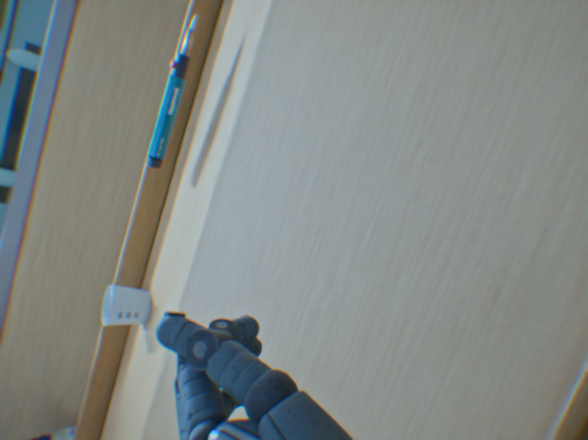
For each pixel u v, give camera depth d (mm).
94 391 684
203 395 139
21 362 772
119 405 664
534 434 183
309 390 308
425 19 280
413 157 268
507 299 204
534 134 207
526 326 195
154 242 660
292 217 365
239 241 435
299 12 418
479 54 241
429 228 249
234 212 456
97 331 836
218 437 122
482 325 212
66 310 789
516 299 201
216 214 492
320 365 304
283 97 414
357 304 285
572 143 192
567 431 159
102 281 810
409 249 258
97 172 744
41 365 795
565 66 200
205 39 606
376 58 313
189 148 606
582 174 186
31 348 775
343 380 283
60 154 702
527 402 188
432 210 249
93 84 696
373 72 313
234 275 431
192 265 523
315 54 381
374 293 274
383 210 281
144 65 730
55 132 688
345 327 290
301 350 324
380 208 283
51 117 678
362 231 293
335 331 297
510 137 217
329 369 296
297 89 396
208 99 579
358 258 292
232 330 177
